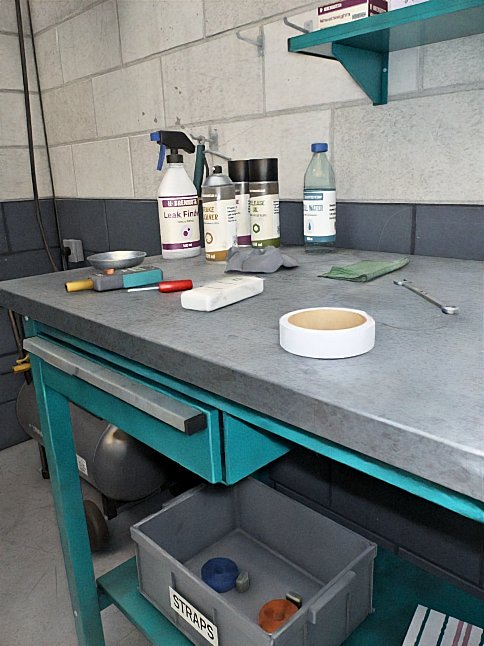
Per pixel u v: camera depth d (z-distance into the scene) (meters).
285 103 1.190
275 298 0.733
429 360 0.478
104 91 1.702
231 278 0.758
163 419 0.622
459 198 0.956
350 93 1.067
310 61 1.118
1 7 1.874
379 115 1.032
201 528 1.212
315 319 0.568
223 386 0.497
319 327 0.571
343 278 0.838
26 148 2.026
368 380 0.439
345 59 0.919
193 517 1.187
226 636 0.900
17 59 1.943
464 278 0.810
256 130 1.270
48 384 0.940
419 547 1.199
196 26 1.337
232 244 1.026
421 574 1.139
